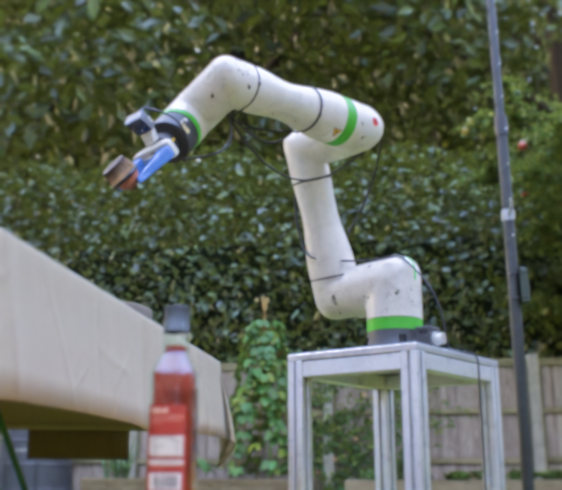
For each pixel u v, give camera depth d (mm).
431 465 7905
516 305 2301
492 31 2539
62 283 1050
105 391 1145
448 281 9153
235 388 7819
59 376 984
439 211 9147
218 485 7087
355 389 8203
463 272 8908
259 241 9286
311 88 1974
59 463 7686
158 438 878
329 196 2201
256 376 7543
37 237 10151
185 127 1772
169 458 871
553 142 6478
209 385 1828
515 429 7883
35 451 2033
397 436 8024
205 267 9161
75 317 1079
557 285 9114
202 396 1722
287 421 7556
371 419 8099
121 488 7197
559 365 7987
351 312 2132
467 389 8049
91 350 1118
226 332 8926
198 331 9348
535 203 7837
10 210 10018
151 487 866
